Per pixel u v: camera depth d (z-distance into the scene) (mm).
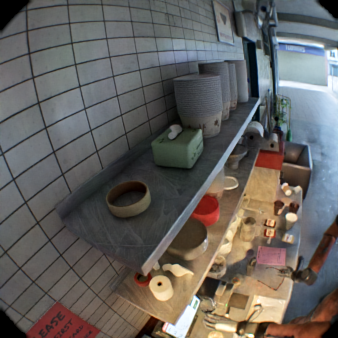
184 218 351
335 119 5136
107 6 339
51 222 341
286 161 2495
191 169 463
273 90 5250
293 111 6043
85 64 349
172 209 355
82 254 418
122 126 486
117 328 550
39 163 307
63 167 357
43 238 323
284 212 1333
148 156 553
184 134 481
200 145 496
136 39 456
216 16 891
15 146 258
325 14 2447
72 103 349
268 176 1347
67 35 287
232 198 836
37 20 214
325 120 5089
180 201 371
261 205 1452
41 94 283
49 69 281
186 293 501
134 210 347
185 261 604
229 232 1108
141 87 518
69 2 253
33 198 302
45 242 327
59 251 359
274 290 843
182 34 641
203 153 523
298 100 7496
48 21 236
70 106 346
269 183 1369
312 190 2564
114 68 421
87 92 374
